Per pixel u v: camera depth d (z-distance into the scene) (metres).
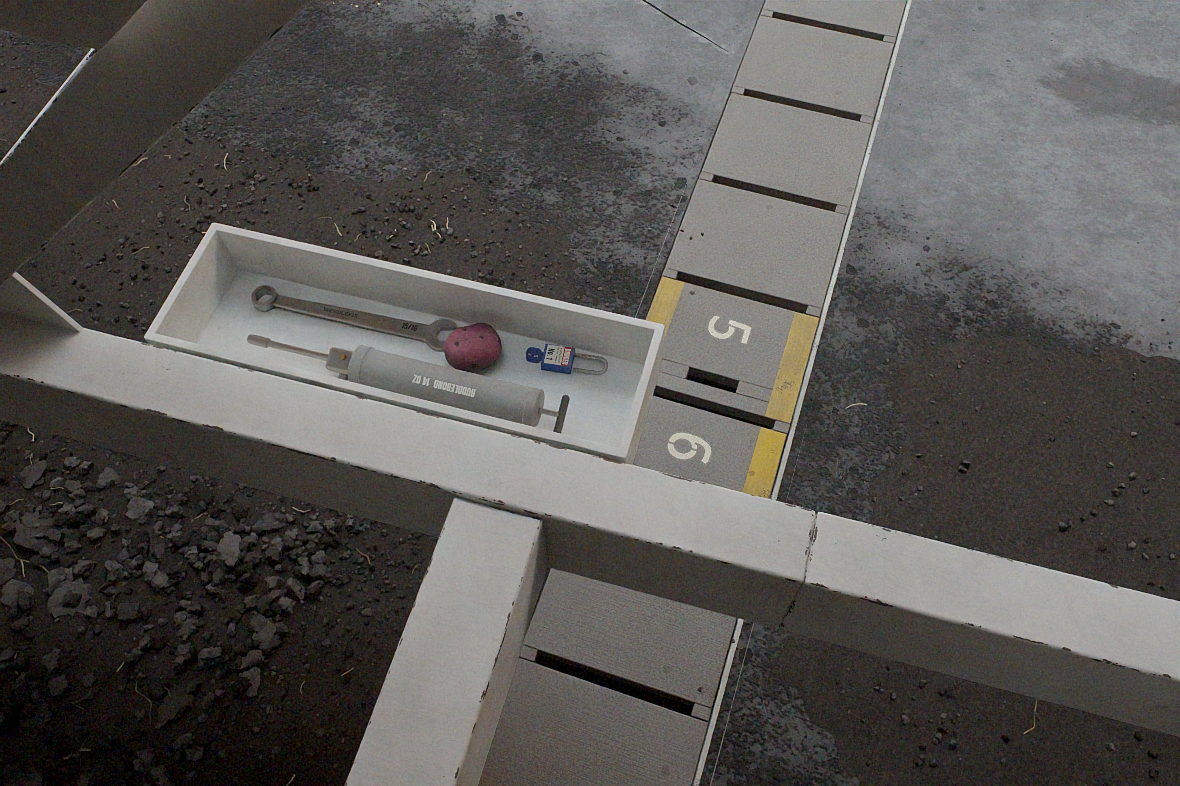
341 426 1.314
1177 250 2.264
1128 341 2.146
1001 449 2.020
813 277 2.244
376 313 1.521
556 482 1.269
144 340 2.181
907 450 2.023
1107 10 2.661
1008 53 2.586
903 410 2.070
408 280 1.453
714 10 2.685
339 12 2.705
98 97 0.767
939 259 2.262
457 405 1.397
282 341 1.498
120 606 1.864
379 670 1.820
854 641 1.324
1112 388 2.086
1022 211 2.327
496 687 1.211
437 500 1.308
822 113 2.493
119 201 2.380
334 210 2.358
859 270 2.252
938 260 2.261
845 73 2.561
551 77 2.569
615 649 1.835
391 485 1.309
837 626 1.293
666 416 2.074
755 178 2.391
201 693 1.800
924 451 2.021
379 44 2.640
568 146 2.450
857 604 1.208
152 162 2.439
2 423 2.083
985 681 1.315
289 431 1.311
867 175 2.389
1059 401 2.072
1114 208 2.327
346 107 2.528
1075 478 1.983
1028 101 2.501
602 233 2.315
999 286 2.222
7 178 0.916
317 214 2.353
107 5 0.637
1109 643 1.156
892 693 1.780
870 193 2.362
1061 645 1.156
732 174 2.398
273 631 1.838
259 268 1.546
